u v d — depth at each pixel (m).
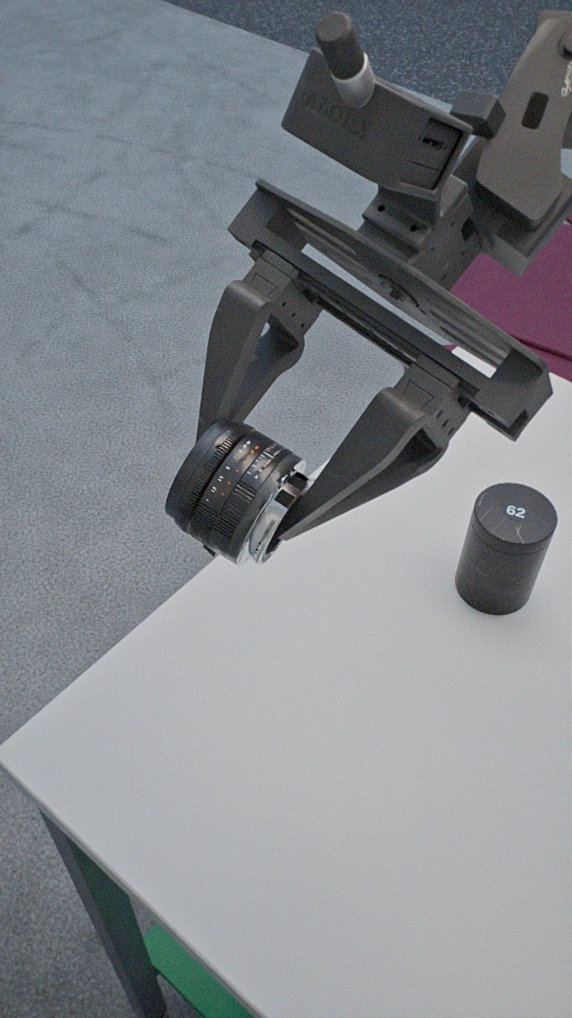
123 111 2.996
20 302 2.286
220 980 0.540
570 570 0.734
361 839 0.585
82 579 1.707
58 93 3.079
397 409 0.332
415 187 0.282
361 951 0.540
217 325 0.372
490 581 0.674
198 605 0.706
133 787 0.606
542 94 0.336
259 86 3.135
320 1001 0.522
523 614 0.704
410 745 0.629
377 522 0.766
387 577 0.727
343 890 0.563
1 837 1.379
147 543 1.767
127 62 3.253
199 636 0.687
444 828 0.590
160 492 1.858
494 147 0.338
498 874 0.571
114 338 2.193
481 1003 0.522
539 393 0.338
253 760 0.620
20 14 3.538
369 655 0.678
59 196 2.631
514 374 0.328
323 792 0.606
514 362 0.329
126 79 3.159
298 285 0.374
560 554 0.745
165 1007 1.194
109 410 2.022
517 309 2.282
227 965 0.534
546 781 0.613
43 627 1.634
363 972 0.532
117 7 3.598
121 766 0.616
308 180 2.710
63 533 1.782
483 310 2.277
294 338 0.400
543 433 0.841
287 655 0.677
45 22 3.488
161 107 3.019
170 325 2.230
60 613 1.655
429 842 0.584
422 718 0.643
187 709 0.646
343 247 0.370
